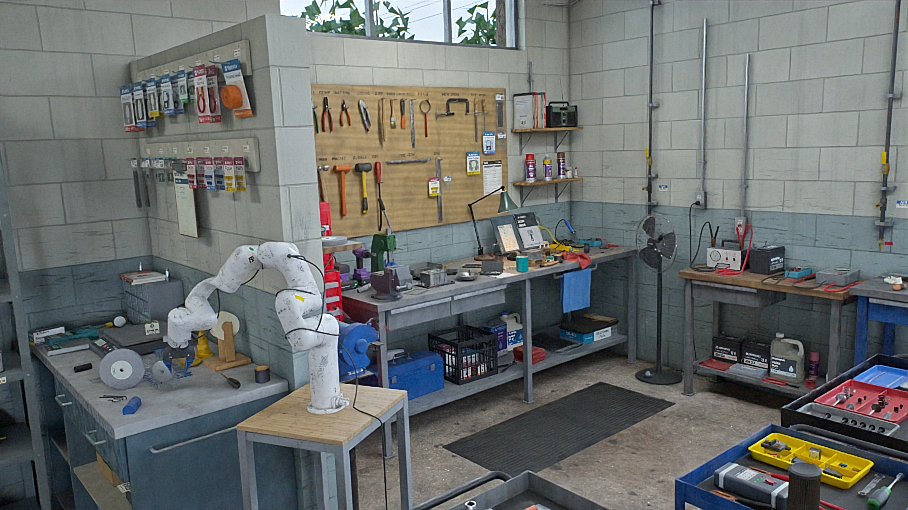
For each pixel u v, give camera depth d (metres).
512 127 5.279
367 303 3.807
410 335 4.851
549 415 4.429
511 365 4.795
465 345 4.462
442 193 4.882
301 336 2.164
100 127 3.467
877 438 2.099
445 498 1.797
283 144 2.432
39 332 3.216
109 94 3.478
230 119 2.679
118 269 3.586
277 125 2.411
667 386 4.874
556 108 5.341
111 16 3.451
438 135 4.807
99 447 2.482
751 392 4.712
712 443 3.972
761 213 4.565
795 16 4.247
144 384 2.622
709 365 4.653
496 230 5.095
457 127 4.909
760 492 1.805
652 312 5.315
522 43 5.293
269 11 3.961
